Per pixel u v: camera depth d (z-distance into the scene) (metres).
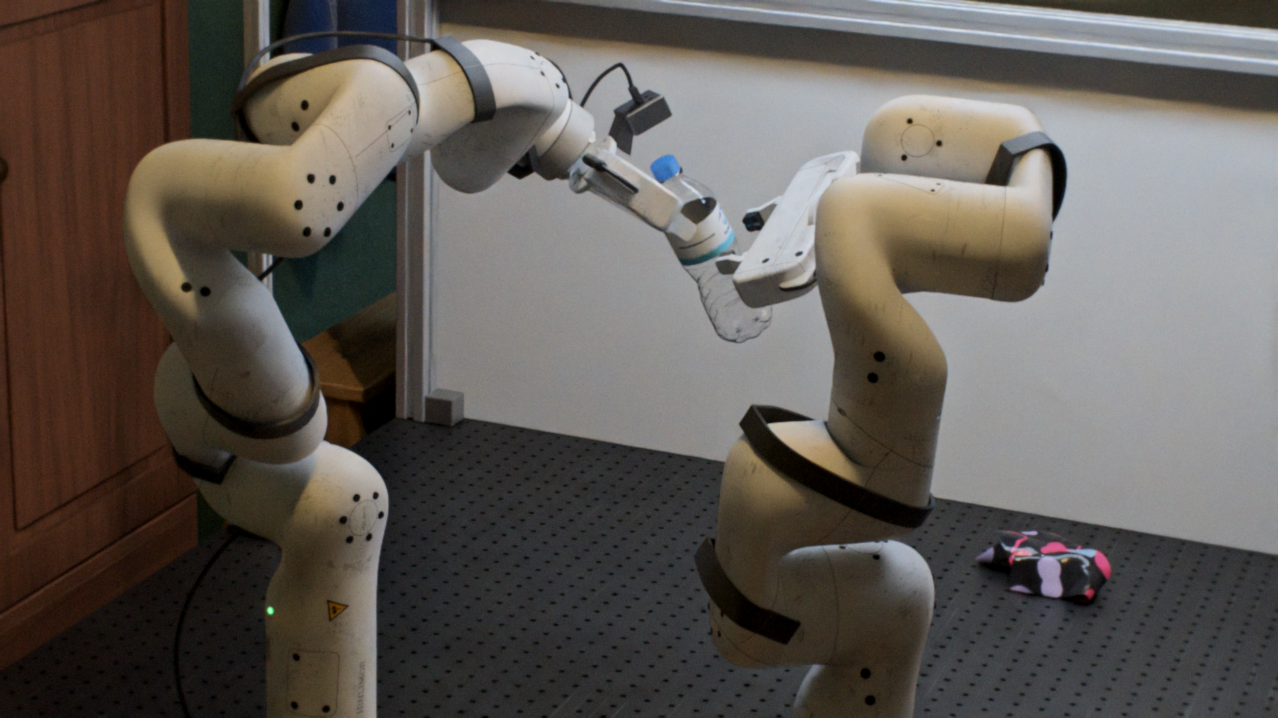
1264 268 2.714
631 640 2.520
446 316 3.122
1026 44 2.704
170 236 1.921
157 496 3.295
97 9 3.010
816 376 2.952
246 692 2.376
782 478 1.809
